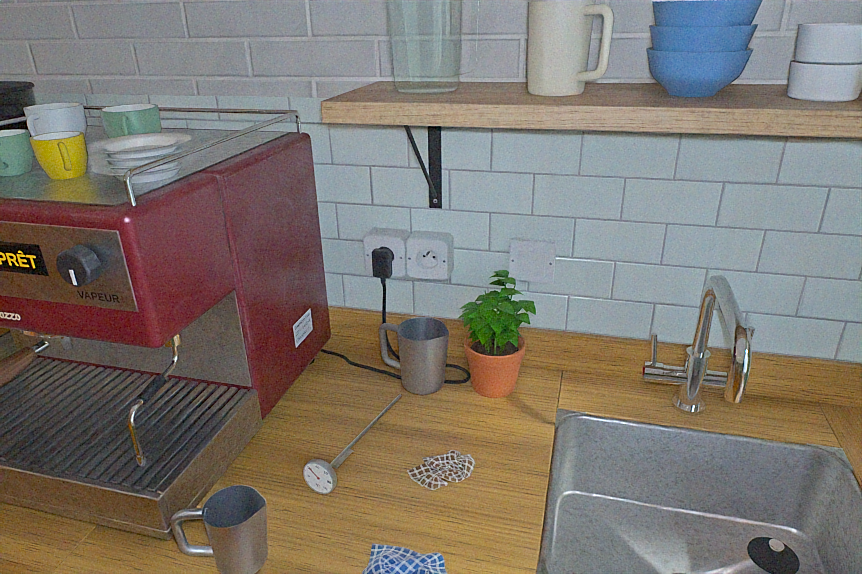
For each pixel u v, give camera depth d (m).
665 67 0.767
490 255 1.116
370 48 1.020
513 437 0.986
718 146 0.938
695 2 0.714
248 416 0.934
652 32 0.778
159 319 0.715
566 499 1.088
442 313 1.195
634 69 0.927
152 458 0.811
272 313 0.977
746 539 0.999
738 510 1.028
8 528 0.835
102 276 0.691
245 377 0.944
